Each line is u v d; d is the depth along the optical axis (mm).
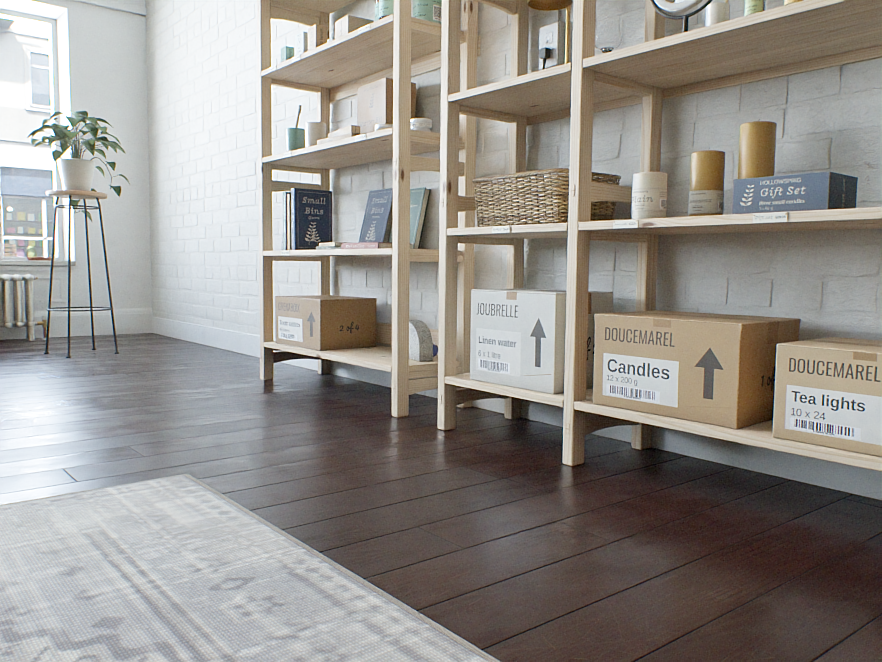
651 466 1717
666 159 1838
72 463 1690
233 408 2350
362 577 1091
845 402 1250
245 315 3757
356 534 1264
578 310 1682
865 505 1449
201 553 1163
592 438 1991
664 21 1803
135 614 959
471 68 2317
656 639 918
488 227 1888
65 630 916
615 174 1853
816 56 1528
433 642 895
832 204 1296
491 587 1062
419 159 2227
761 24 1332
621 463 1740
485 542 1236
